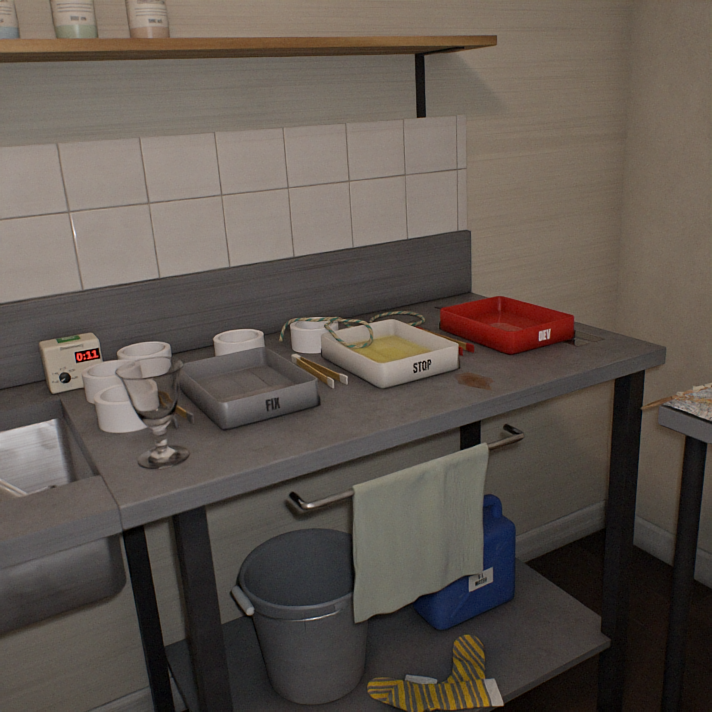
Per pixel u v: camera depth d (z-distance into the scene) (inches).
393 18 64.40
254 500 69.50
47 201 54.11
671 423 54.26
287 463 41.37
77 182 54.80
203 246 60.78
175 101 57.05
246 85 59.47
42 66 52.00
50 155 53.47
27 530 35.42
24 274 54.56
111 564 41.83
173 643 67.01
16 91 51.59
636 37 77.98
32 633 61.91
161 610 67.46
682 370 81.49
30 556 35.43
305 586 65.58
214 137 59.05
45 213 54.25
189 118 57.89
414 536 44.76
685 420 53.12
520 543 88.96
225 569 69.79
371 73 64.66
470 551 47.60
